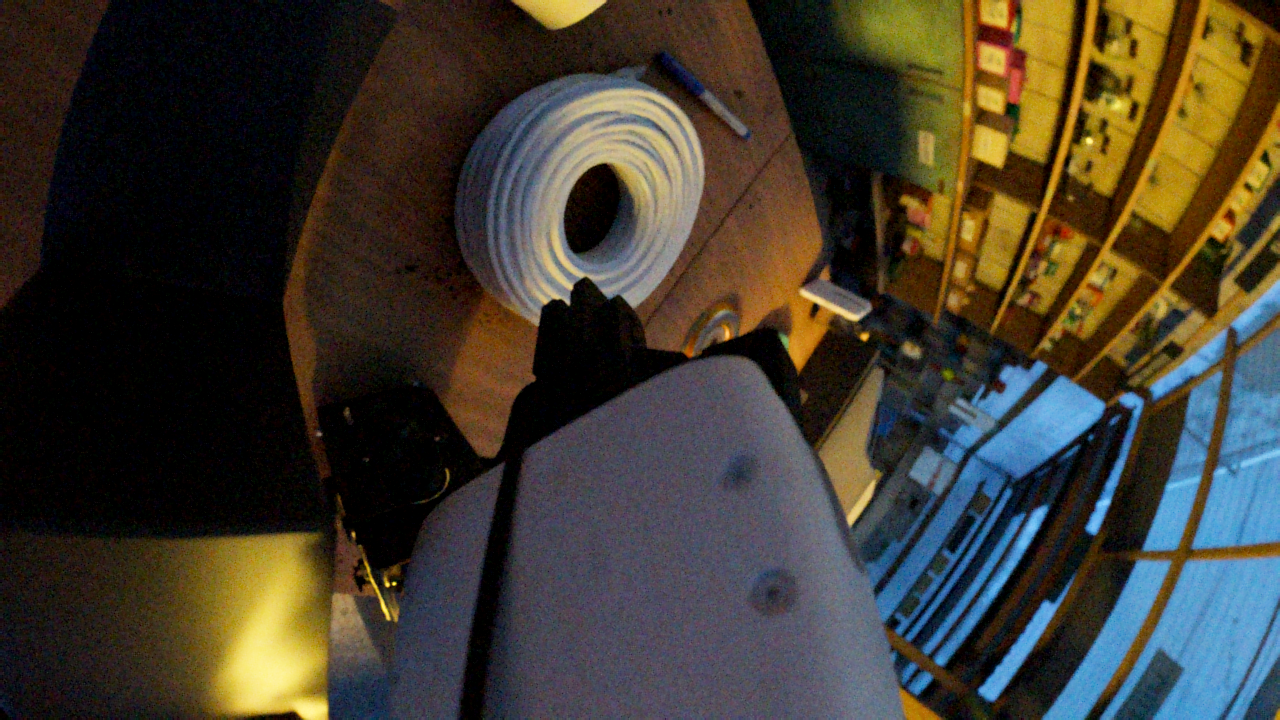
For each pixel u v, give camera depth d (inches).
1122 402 69.15
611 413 3.39
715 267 18.02
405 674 2.76
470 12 7.08
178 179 2.68
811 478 2.41
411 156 8.20
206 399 2.34
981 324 84.79
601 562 2.40
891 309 143.67
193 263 3.24
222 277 3.60
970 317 86.57
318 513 2.24
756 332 3.87
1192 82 13.40
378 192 8.12
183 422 2.02
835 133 61.23
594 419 3.48
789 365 3.70
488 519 3.36
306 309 8.17
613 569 2.33
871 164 61.94
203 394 2.35
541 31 8.38
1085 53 22.53
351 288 8.76
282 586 2.09
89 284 2.05
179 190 2.75
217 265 3.49
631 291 12.00
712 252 17.37
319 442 9.82
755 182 16.91
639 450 2.89
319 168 3.90
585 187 11.85
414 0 6.16
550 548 2.70
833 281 125.34
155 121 2.15
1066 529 79.59
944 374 113.21
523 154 7.93
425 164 8.53
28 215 2.23
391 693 2.79
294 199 3.86
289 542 2.04
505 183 8.06
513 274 9.31
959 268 71.64
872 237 104.57
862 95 49.83
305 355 8.61
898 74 42.12
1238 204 16.49
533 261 9.41
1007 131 40.26
